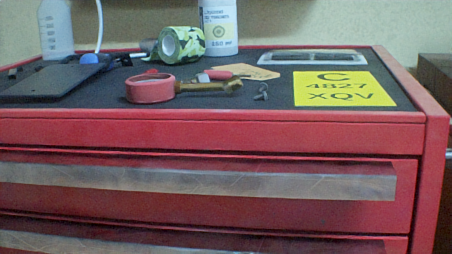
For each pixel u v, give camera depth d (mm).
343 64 645
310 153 426
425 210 411
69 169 431
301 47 807
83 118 449
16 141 473
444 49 816
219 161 423
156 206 465
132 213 473
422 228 417
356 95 471
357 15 828
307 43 863
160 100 475
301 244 431
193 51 678
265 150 422
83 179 431
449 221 715
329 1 830
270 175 393
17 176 447
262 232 453
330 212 431
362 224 429
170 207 462
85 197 479
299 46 807
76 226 480
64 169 432
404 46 829
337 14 835
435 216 411
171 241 447
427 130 388
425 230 417
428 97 439
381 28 827
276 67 641
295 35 862
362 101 448
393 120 391
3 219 497
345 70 604
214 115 421
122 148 462
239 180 400
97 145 454
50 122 457
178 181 412
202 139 430
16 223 488
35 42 969
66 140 460
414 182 406
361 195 383
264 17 863
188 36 668
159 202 463
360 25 833
